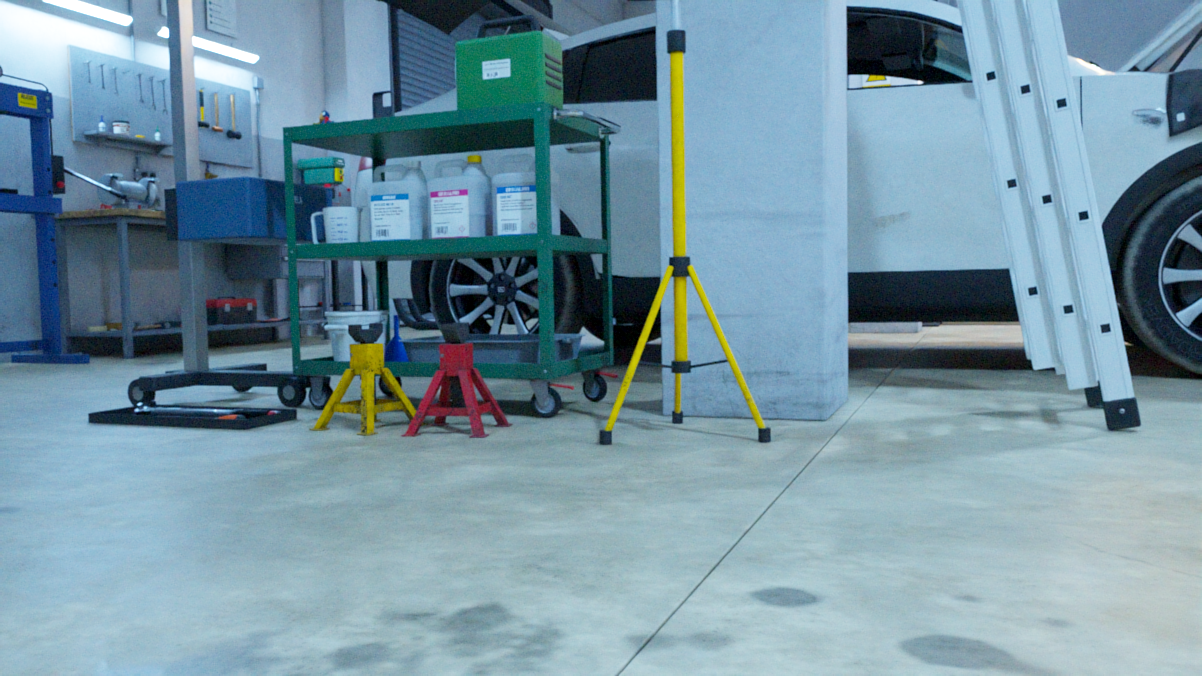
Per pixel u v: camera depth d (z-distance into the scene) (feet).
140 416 9.185
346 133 9.560
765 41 8.488
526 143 10.319
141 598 3.958
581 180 13.753
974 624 3.461
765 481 6.016
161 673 3.170
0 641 3.496
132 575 4.285
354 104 27.472
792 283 8.544
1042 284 7.954
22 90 17.325
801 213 8.473
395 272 15.266
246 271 23.357
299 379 10.401
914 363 14.157
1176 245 11.273
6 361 18.482
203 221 10.353
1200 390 10.193
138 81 21.193
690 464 6.633
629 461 6.793
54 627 3.632
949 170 11.981
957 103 12.017
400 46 31.365
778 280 8.588
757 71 8.532
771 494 5.645
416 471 6.588
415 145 10.295
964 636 3.348
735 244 8.711
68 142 19.723
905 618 3.537
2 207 16.923
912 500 5.417
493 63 9.166
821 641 3.329
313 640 3.441
